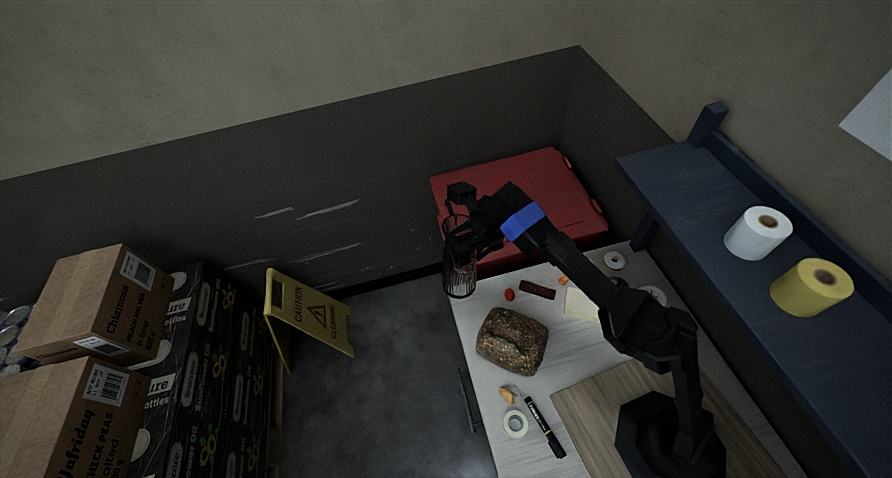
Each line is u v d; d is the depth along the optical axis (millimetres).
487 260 1149
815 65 554
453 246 662
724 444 778
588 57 1144
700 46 741
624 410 828
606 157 1189
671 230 652
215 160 1192
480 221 651
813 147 585
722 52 697
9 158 1033
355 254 1767
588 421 830
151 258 1467
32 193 1131
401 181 1462
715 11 690
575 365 913
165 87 986
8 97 917
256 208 1393
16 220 1191
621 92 1028
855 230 557
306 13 929
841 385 481
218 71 986
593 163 1280
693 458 659
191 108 1045
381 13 970
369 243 1726
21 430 877
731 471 750
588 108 1220
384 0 948
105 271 1122
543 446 819
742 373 853
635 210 1106
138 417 1077
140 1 832
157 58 928
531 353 877
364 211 1547
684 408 598
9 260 1309
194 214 1345
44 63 880
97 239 1329
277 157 1239
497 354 888
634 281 1029
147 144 1097
